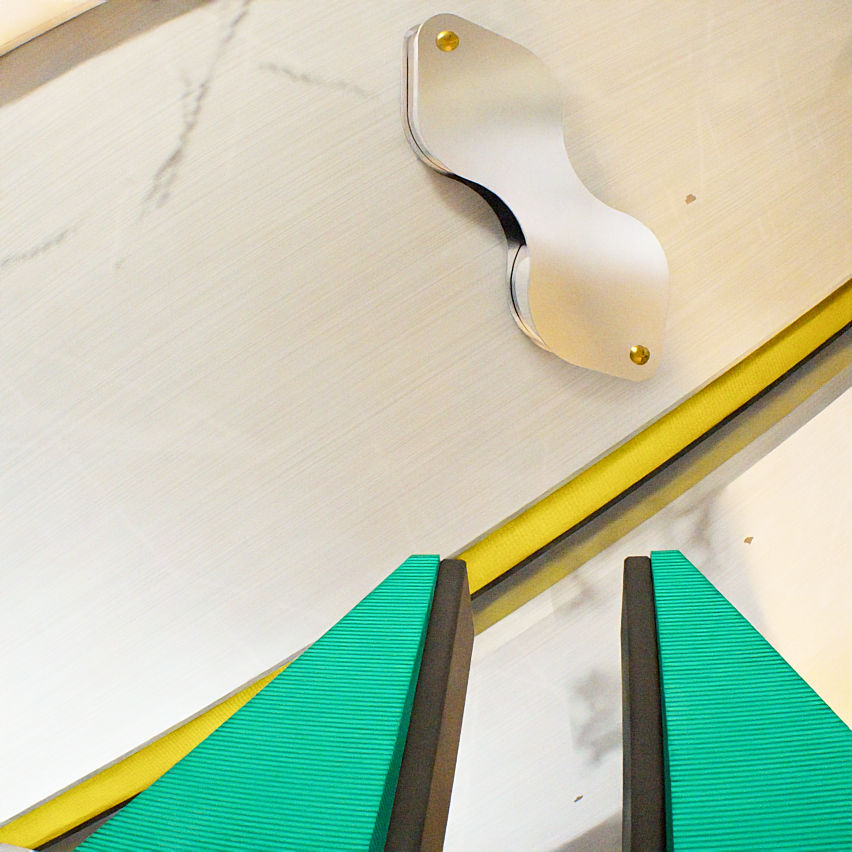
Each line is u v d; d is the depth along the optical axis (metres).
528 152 0.124
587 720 0.175
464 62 0.117
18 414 0.125
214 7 0.115
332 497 0.144
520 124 0.123
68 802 0.162
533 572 0.172
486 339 0.143
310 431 0.139
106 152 0.118
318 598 0.149
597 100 0.135
